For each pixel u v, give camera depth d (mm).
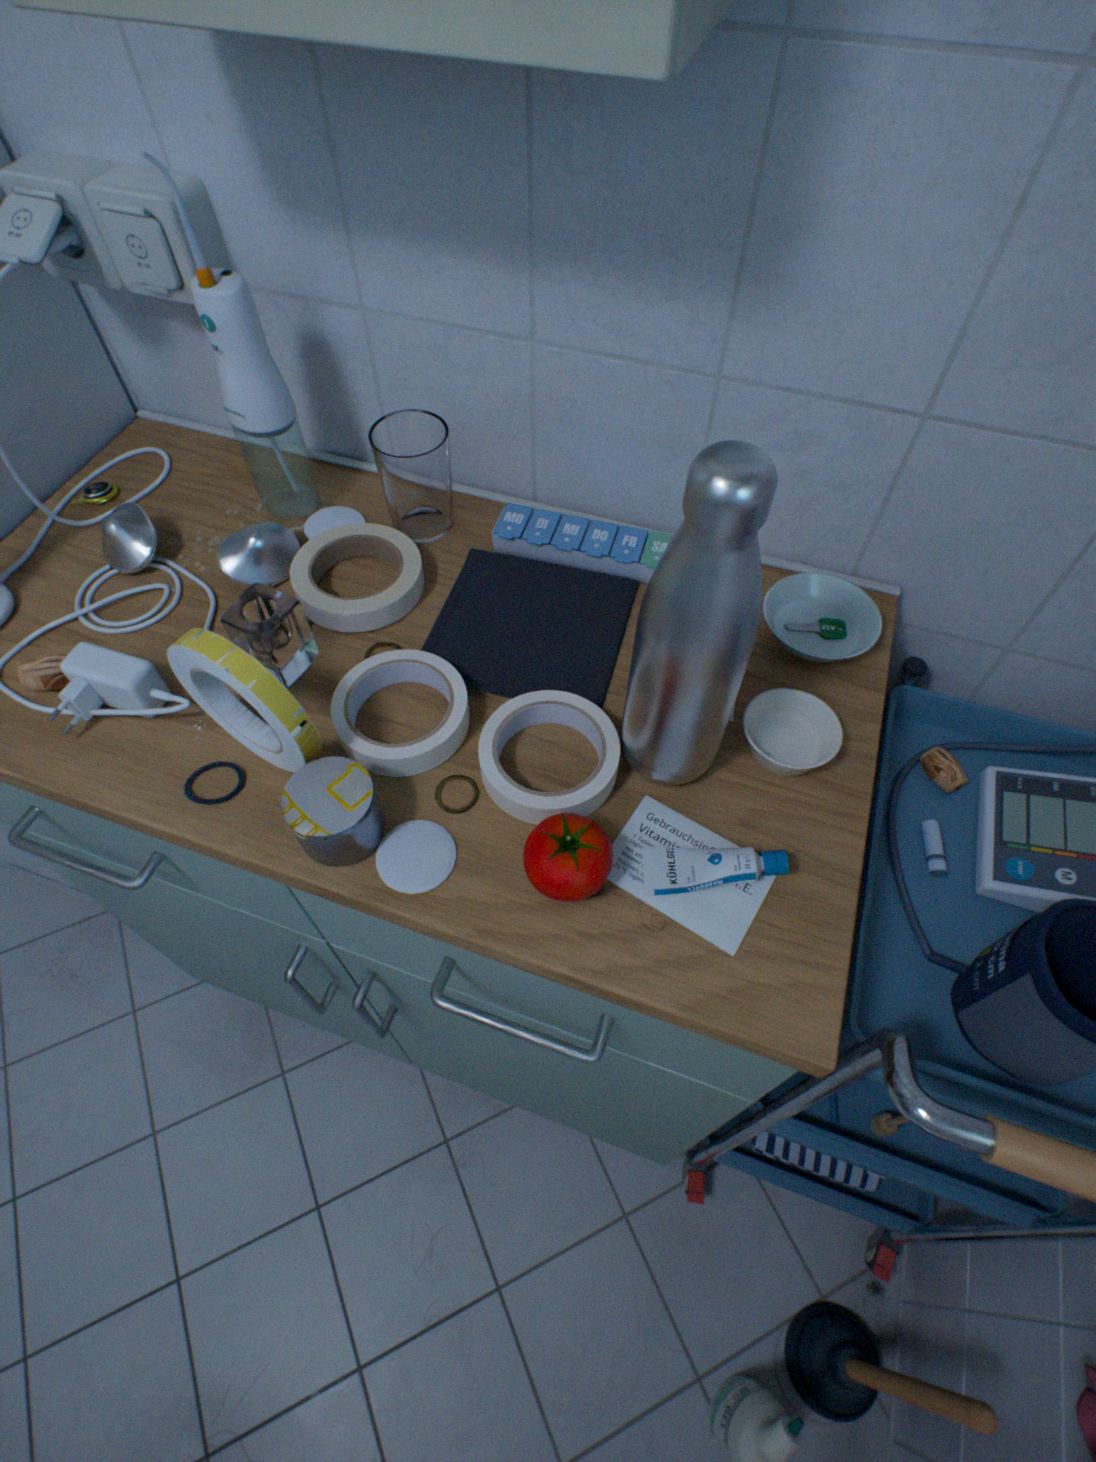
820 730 580
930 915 633
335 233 601
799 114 446
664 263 536
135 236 603
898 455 587
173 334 737
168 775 571
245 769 574
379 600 637
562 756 579
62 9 397
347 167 558
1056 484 563
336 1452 986
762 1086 574
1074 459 545
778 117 451
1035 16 385
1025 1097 516
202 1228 1123
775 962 490
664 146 482
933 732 736
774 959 492
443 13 343
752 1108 813
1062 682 702
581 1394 1017
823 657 604
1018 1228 763
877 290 504
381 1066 1248
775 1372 1029
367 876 525
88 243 632
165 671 627
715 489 360
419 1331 1055
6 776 577
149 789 564
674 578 411
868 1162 776
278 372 633
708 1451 985
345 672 626
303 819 495
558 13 329
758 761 567
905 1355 1017
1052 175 430
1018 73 403
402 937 591
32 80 588
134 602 671
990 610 667
